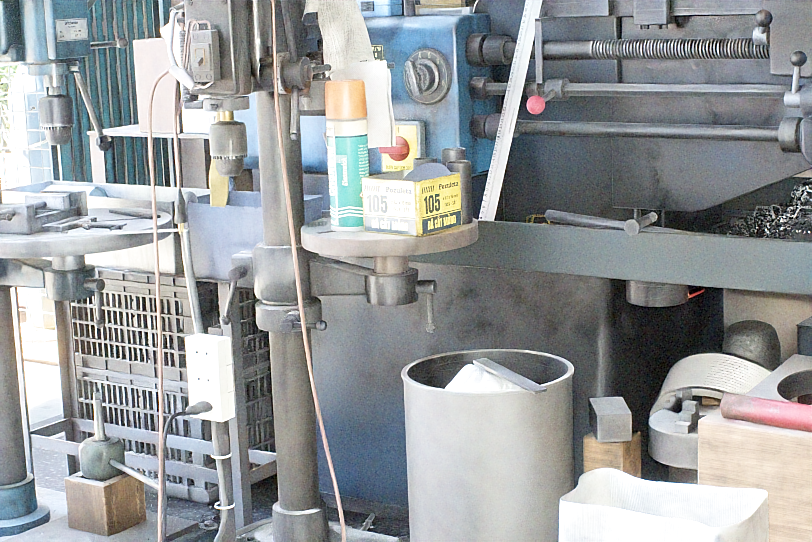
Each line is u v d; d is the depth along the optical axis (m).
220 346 2.525
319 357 2.908
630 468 2.401
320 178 2.833
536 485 2.357
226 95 2.263
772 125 2.439
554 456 2.372
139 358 3.035
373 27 2.684
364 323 2.833
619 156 2.601
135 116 3.673
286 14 2.231
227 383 2.547
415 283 2.455
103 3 3.564
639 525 2.043
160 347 2.341
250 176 3.920
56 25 2.466
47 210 2.556
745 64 2.446
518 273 2.626
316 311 2.510
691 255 2.329
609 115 2.622
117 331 3.223
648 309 2.673
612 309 2.559
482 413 2.318
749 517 2.001
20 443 2.771
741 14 2.436
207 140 3.773
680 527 2.022
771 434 2.161
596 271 2.426
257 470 2.763
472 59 2.620
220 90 2.253
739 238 2.281
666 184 2.561
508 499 2.345
